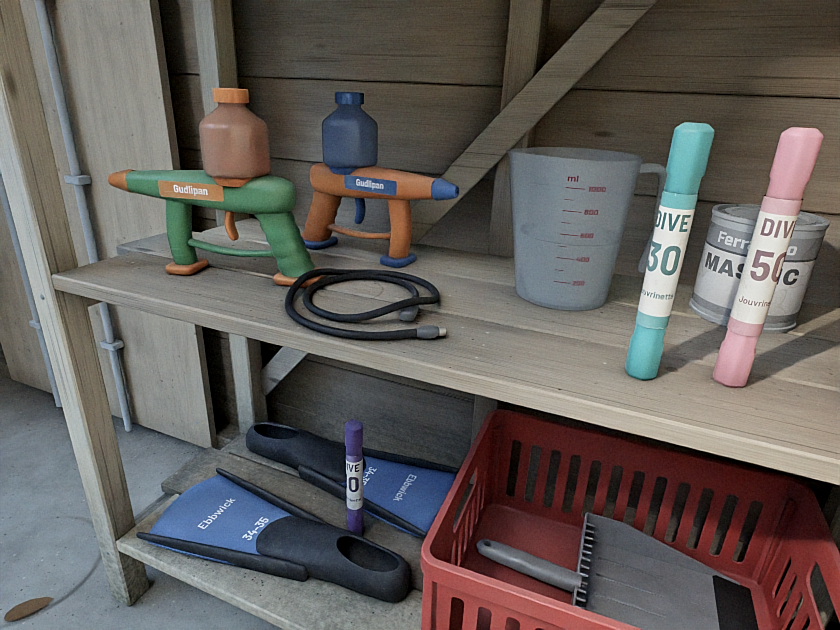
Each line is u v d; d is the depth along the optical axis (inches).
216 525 29.62
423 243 32.19
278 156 34.16
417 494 32.35
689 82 24.11
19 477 40.75
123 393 44.41
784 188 13.97
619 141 26.06
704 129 13.59
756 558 27.57
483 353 17.75
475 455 26.80
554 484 34.40
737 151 24.28
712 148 24.62
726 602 26.52
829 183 23.34
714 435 14.06
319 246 28.09
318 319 19.83
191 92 35.14
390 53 29.05
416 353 17.58
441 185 23.63
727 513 30.42
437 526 22.13
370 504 31.11
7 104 20.57
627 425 14.94
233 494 31.84
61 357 24.93
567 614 18.75
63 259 23.67
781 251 14.52
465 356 17.51
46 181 22.39
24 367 50.46
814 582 26.27
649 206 26.53
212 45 29.38
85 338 25.35
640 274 27.81
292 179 34.34
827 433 14.16
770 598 26.40
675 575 28.00
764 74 22.95
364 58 29.72
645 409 14.93
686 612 26.00
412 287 22.45
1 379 53.62
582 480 29.79
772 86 22.98
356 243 29.57
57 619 30.27
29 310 46.84
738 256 19.77
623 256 27.84
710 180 25.09
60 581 32.54
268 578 27.32
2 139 21.26
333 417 40.19
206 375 41.11
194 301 21.01
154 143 34.55
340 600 26.31
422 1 27.47
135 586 31.18
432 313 20.76
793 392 16.11
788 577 24.92
